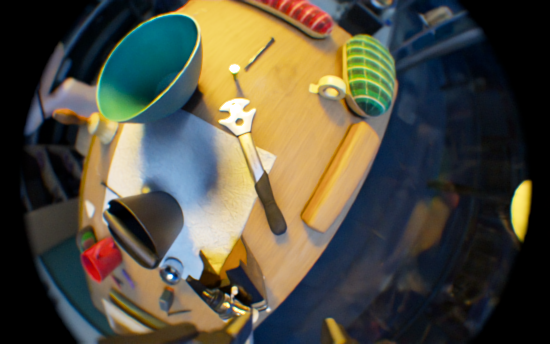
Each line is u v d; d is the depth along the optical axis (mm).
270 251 286
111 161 203
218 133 245
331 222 253
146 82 181
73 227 331
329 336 56
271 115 258
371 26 287
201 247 261
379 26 266
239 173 259
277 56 245
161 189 235
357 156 248
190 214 251
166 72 199
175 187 241
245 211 268
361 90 214
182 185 243
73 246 286
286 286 305
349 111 284
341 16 341
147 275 242
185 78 130
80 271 240
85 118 113
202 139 241
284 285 304
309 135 274
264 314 308
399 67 411
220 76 232
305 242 298
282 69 250
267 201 244
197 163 244
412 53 316
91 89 174
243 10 212
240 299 182
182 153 237
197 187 249
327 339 57
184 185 244
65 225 257
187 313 270
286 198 280
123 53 102
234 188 261
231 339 51
